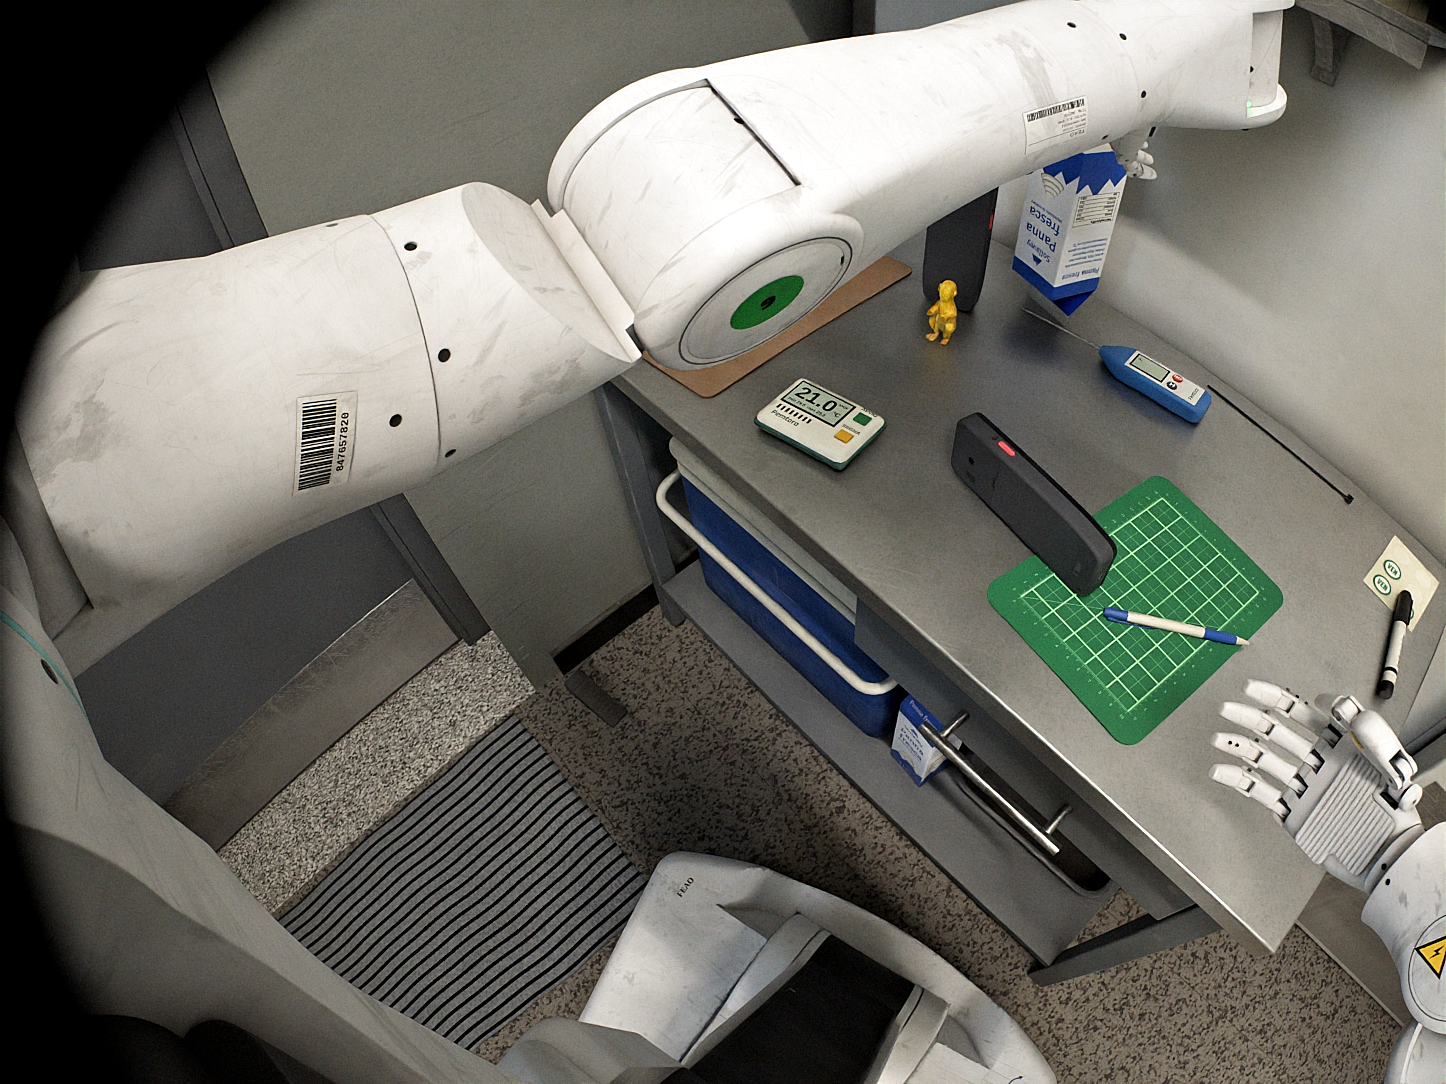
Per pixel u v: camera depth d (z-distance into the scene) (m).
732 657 1.258
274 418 0.145
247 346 0.133
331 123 0.479
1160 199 0.698
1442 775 0.734
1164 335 0.825
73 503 0.103
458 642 1.441
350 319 0.154
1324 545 0.666
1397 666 0.583
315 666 1.156
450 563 1.027
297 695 1.156
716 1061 0.468
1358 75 0.421
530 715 1.369
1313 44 0.432
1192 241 0.706
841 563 0.639
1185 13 0.229
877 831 1.282
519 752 1.323
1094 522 0.580
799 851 1.262
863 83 0.218
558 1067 0.253
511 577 1.149
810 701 1.223
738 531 1.043
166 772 0.962
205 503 0.138
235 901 0.090
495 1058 1.052
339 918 1.139
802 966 0.740
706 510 1.084
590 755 1.335
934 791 1.153
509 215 0.212
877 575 0.633
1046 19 0.229
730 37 0.724
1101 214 0.674
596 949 1.156
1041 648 0.600
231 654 0.981
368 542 1.102
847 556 0.642
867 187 0.222
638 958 0.816
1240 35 0.236
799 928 0.782
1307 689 0.587
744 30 0.727
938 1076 0.756
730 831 1.276
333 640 1.160
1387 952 0.983
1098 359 0.781
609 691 1.398
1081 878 1.083
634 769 1.325
